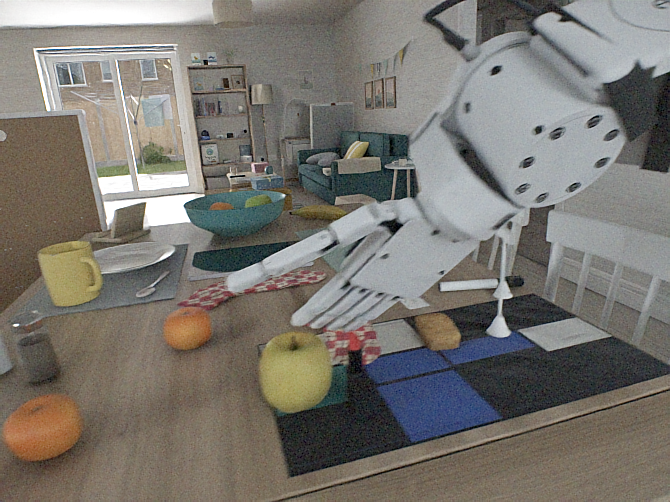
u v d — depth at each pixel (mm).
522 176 266
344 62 6149
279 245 992
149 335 621
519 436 391
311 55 6467
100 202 1955
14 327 490
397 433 403
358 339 431
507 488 338
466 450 379
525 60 271
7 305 1889
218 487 355
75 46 5623
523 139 249
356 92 5844
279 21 6031
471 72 293
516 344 541
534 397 441
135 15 5175
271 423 428
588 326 573
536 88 255
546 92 250
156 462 385
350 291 384
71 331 646
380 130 5221
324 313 410
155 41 5861
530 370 486
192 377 512
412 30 4119
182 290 782
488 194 283
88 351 585
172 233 1193
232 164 6303
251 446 398
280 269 324
